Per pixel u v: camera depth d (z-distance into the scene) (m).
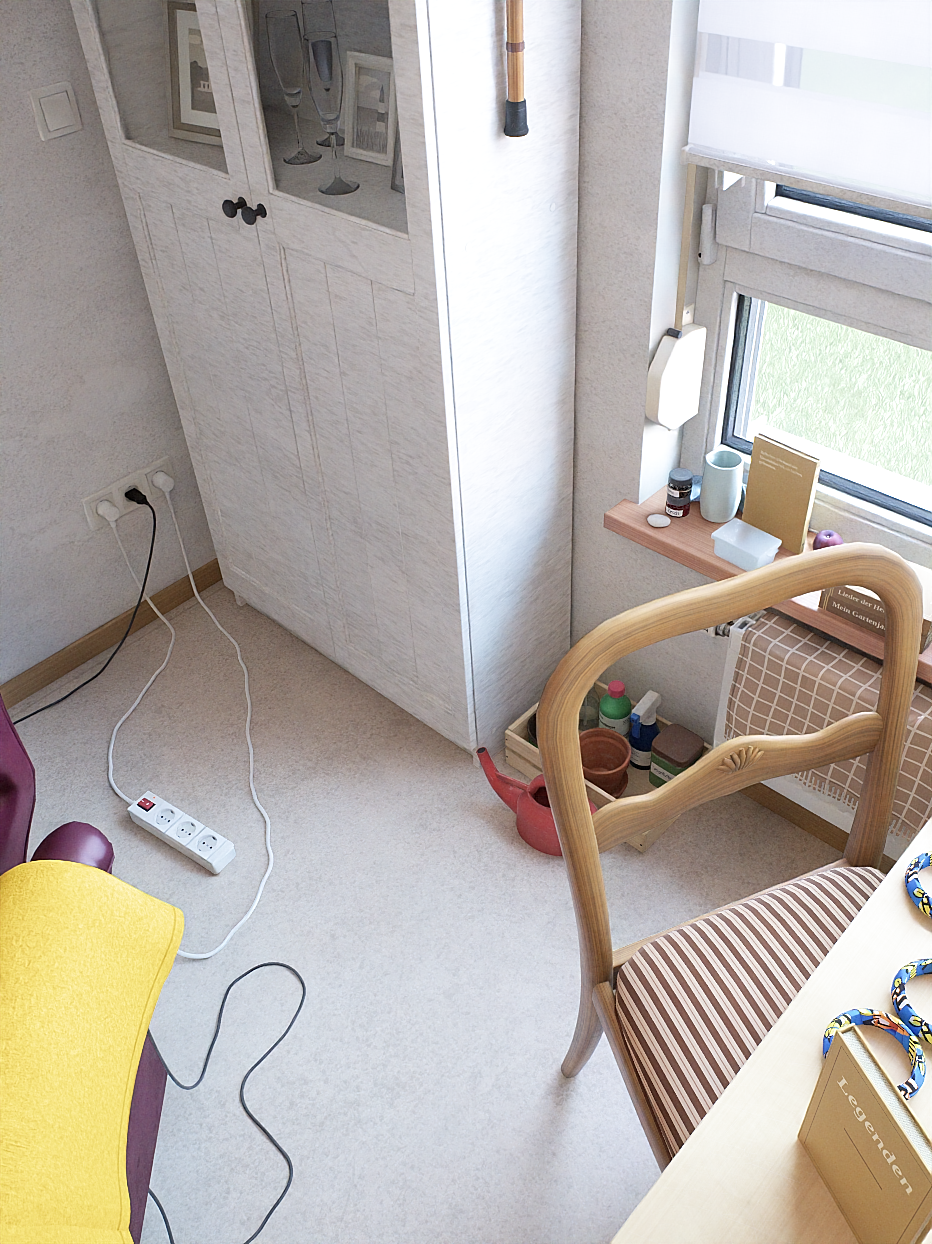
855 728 1.285
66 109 1.875
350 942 1.867
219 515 2.339
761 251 1.559
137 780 2.168
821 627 1.644
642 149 1.492
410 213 1.415
